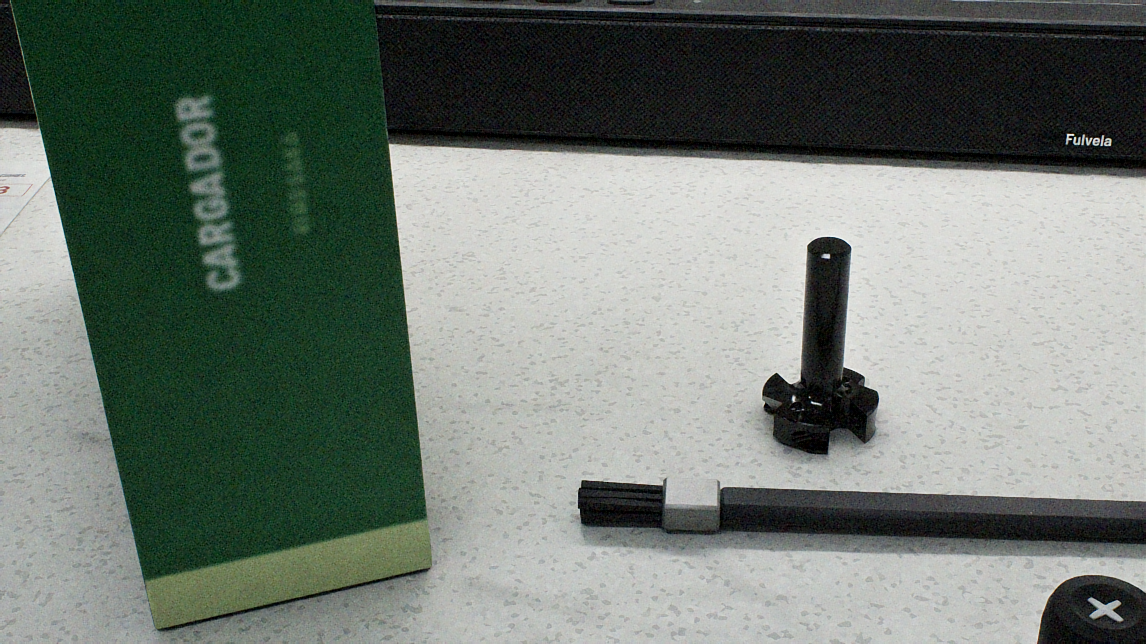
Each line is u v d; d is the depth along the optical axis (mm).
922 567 405
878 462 446
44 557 421
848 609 392
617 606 396
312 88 334
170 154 331
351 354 370
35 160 653
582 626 390
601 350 505
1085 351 495
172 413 362
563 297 536
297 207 346
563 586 403
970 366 489
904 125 613
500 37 624
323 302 360
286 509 386
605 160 634
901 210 586
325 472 384
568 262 558
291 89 332
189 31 319
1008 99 600
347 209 351
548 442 460
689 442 458
